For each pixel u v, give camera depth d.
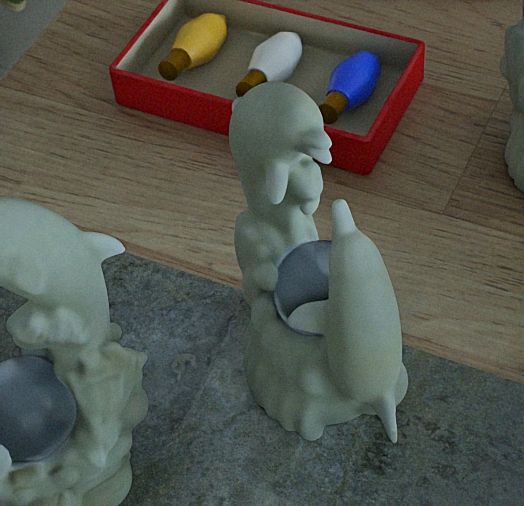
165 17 0.587
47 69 0.590
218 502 0.429
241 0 0.580
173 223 0.519
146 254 0.508
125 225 0.520
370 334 0.373
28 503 0.409
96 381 0.394
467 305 0.479
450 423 0.444
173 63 0.552
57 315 0.370
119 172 0.541
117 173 0.541
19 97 0.579
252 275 0.428
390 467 0.433
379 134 0.523
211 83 0.571
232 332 0.478
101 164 0.545
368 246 0.363
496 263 0.492
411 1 0.604
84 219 0.524
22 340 0.372
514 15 0.592
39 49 0.601
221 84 0.570
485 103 0.553
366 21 0.597
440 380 0.456
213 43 0.569
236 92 0.545
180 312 0.486
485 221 0.507
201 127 0.554
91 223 0.522
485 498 0.423
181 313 0.486
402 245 0.502
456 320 0.475
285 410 0.438
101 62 0.591
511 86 0.510
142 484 0.436
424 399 0.451
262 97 0.369
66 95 0.577
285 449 0.441
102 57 0.593
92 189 0.535
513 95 0.509
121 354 0.394
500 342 0.466
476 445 0.437
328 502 0.426
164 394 0.461
